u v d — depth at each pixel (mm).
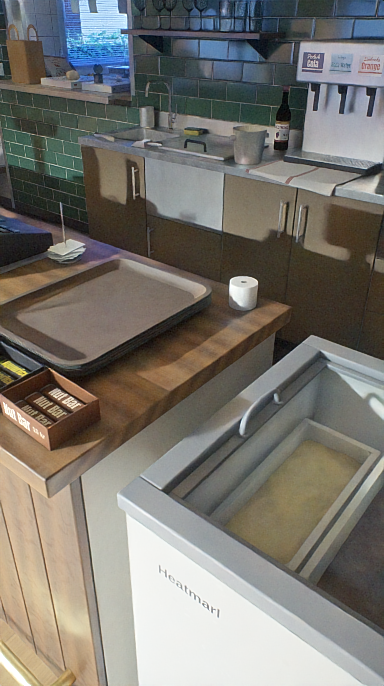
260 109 2917
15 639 1494
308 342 1170
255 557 702
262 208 2463
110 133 3140
